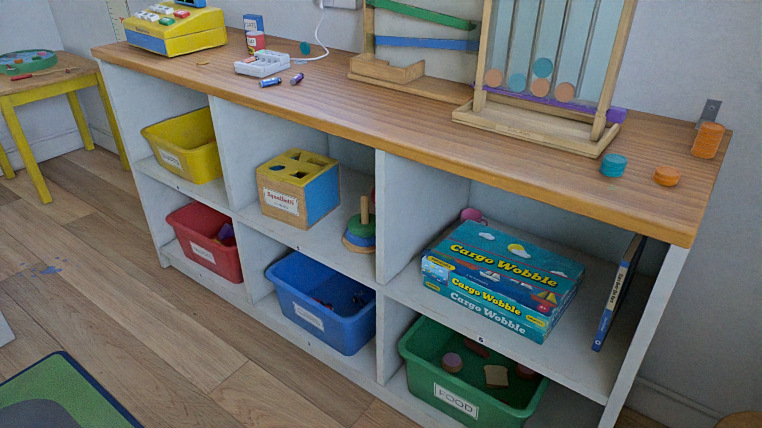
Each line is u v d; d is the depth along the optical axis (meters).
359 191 1.381
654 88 0.933
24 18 2.229
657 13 0.877
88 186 2.260
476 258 1.006
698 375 1.138
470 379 1.240
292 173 1.196
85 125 2.514
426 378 1.125
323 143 1.489
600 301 1.007
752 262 0.963
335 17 1.315
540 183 0.713
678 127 0.879
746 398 1.093
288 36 1.450
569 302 0.990
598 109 0.790
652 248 1.043
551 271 0.970
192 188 1.399
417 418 1.236
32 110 2.375
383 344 1.147
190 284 1.692
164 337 1.490
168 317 1.561
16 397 1.310
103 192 2.214
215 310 1.586
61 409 1.279
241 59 1.248
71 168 2.408
